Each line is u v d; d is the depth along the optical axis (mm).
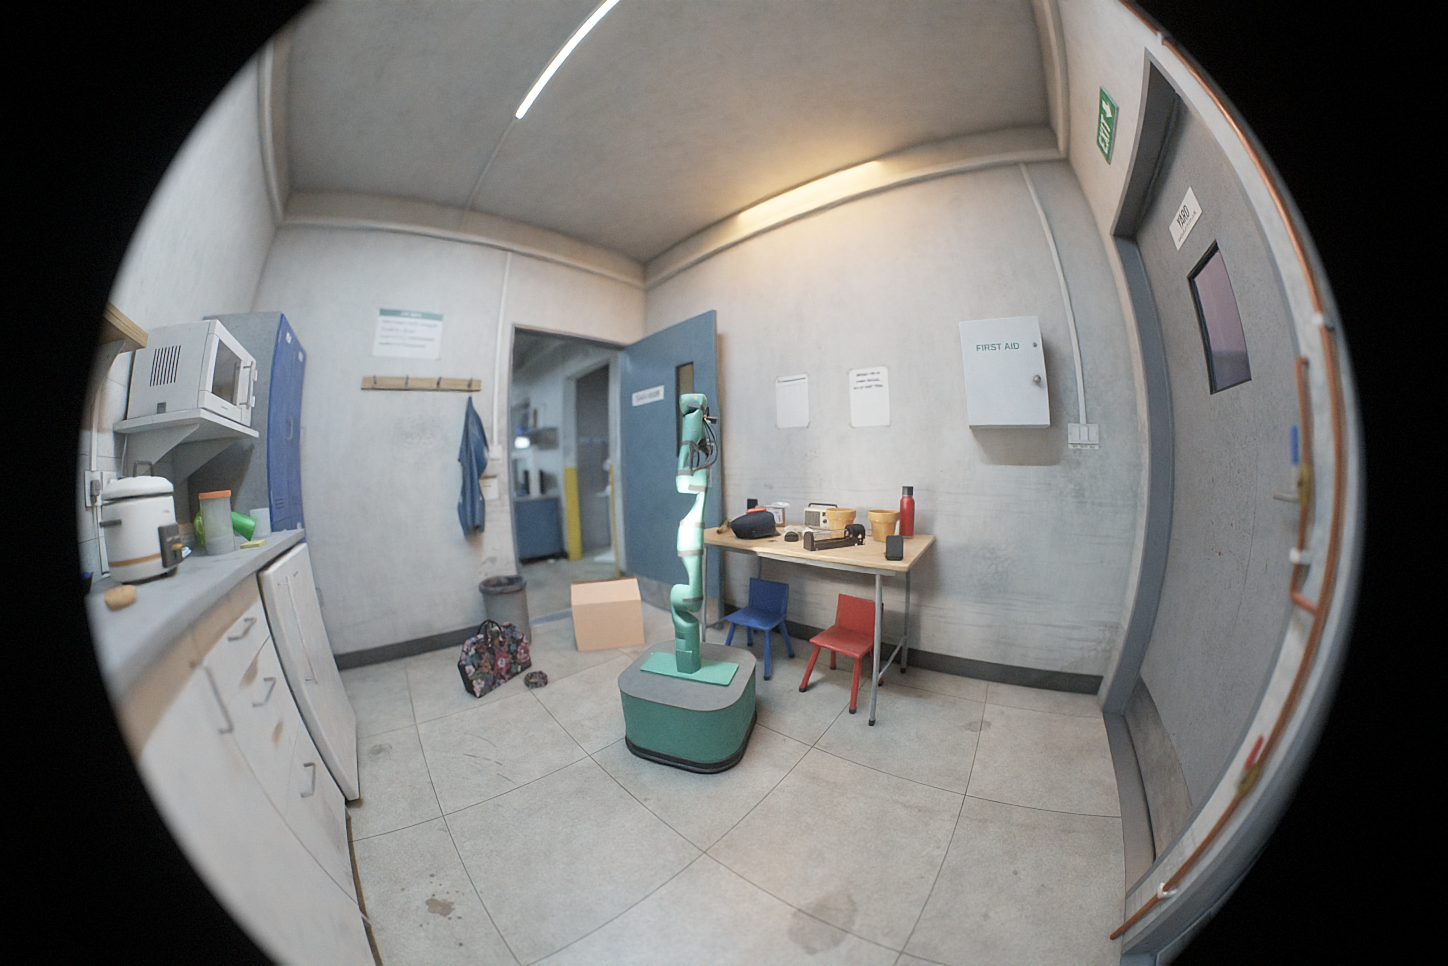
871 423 1746
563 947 376
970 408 1297
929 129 1127
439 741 1019
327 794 413
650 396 2557
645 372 2583
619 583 2120
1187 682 434
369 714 1019
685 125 1300
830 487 1932
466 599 1916
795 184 1804
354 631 1349
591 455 4684
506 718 1271
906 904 474
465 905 404
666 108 1166
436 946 245
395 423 1555
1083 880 292
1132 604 861
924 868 570
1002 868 472
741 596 2407
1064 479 1151
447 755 958
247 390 546
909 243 1461
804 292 1902
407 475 1634
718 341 2357
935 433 1538
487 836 662
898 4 431
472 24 389
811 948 407
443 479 1806
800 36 709
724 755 1082
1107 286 863
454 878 474
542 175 1522
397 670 1432
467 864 538
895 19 514
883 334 1644
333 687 772
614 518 3345
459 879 478
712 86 1034
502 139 1128
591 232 2245
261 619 422
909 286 1511
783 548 1467
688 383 2573
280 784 235
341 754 595
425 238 1470
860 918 468
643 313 2853
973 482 1438
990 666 1387
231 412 454
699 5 561
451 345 1757
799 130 1323
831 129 1286
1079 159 663
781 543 1563
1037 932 230
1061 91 425
